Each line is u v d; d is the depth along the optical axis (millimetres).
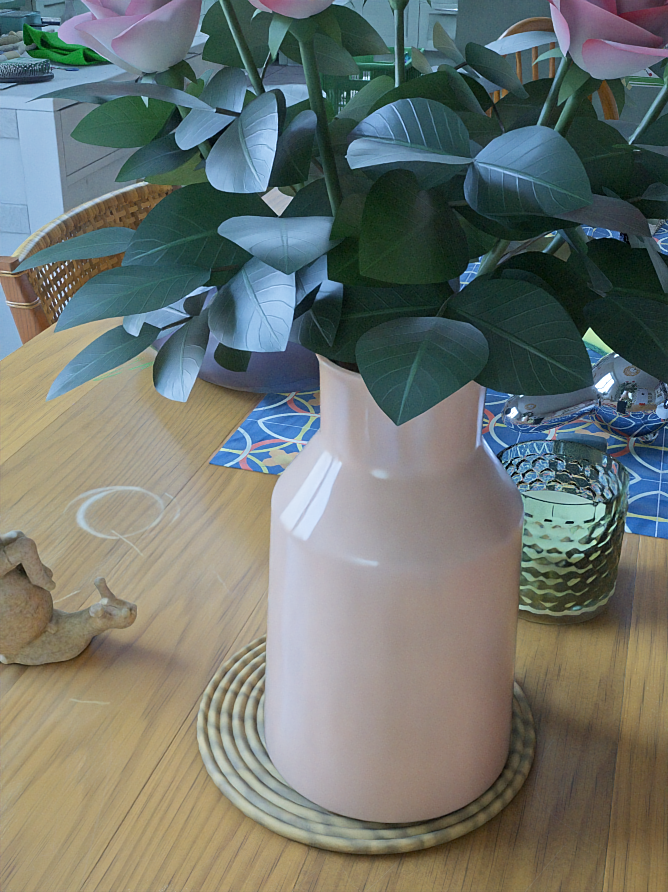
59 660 658
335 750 525
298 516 497
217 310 384
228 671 644
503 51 517
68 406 971
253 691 628
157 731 608
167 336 998
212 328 381
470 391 471
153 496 834
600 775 583
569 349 368
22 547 633
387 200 347
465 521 482
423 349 350
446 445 476
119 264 1463
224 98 371
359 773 525
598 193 394
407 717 508
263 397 993
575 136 398
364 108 562
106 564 752
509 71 491
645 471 877
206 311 446
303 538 491
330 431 490
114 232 467
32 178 2011
